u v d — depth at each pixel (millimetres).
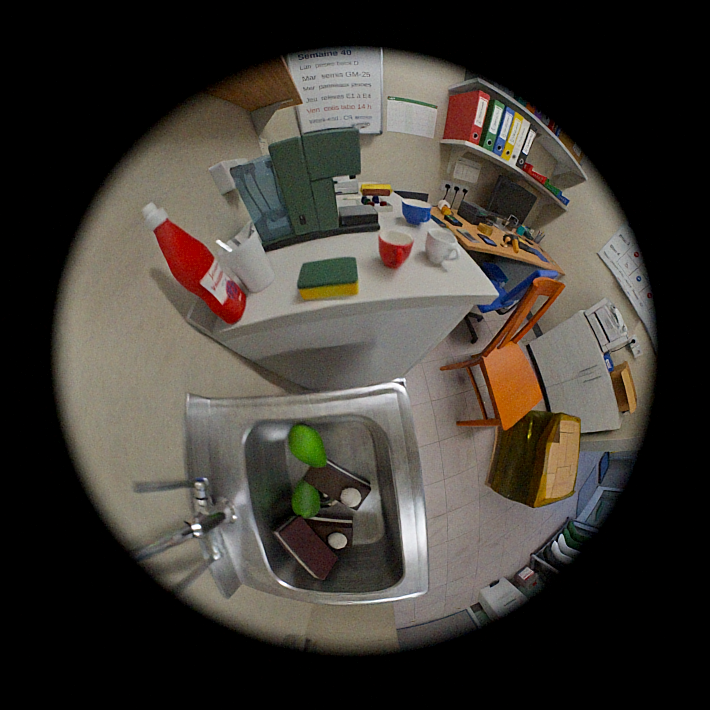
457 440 852
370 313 258
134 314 79
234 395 282
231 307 200
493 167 413
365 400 194
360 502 196
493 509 559
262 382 408
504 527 443
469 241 587
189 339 181
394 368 633
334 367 506
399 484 147
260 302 241
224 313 196
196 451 140
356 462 261
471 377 745
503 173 419
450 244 206
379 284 237
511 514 483
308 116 248
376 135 395
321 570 100
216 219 206
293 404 196
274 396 200
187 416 145
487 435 828
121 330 61
